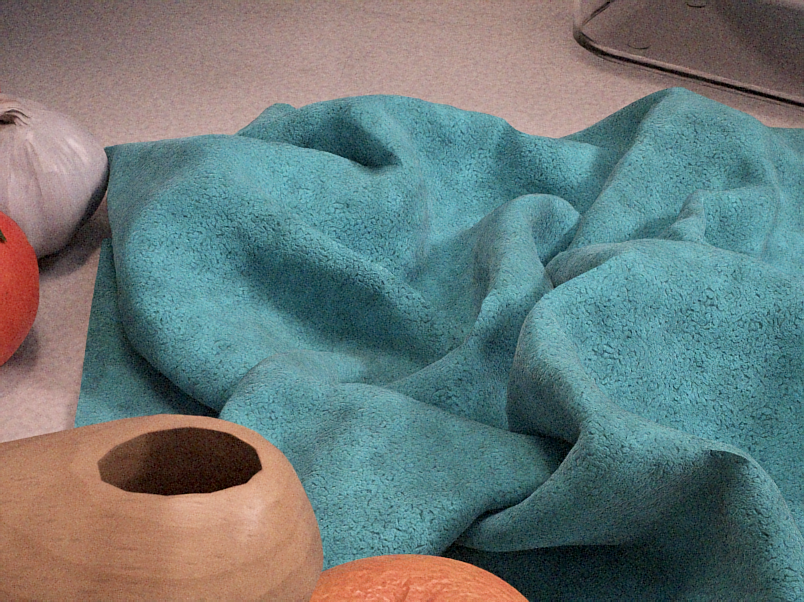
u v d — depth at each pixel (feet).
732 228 1.580
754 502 1.173
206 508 0.483
